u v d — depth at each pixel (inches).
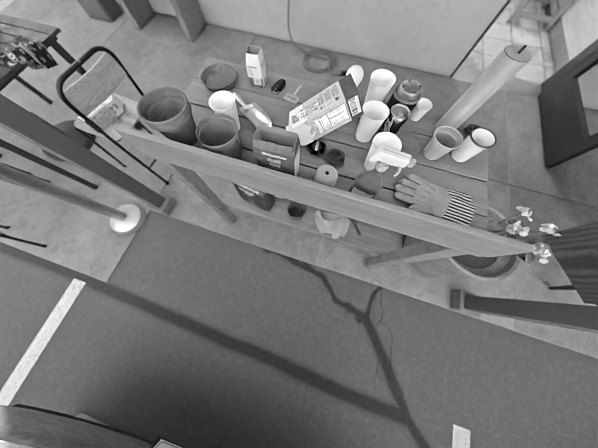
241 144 27.89
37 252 56.33
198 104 30.34
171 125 22.75
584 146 57.25
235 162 21.42
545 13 94.43
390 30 72.65
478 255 23.62
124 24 89.89
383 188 26.20
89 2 84.63
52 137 31.17
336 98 22.21
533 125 72.18
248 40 86.66
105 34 87.56
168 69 80.57
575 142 59.76
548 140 67.66
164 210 57.80
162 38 86.84
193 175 34.59
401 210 19.71
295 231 58.73
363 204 20.47
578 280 45.04
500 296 53.17
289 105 30.27
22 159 66.35
